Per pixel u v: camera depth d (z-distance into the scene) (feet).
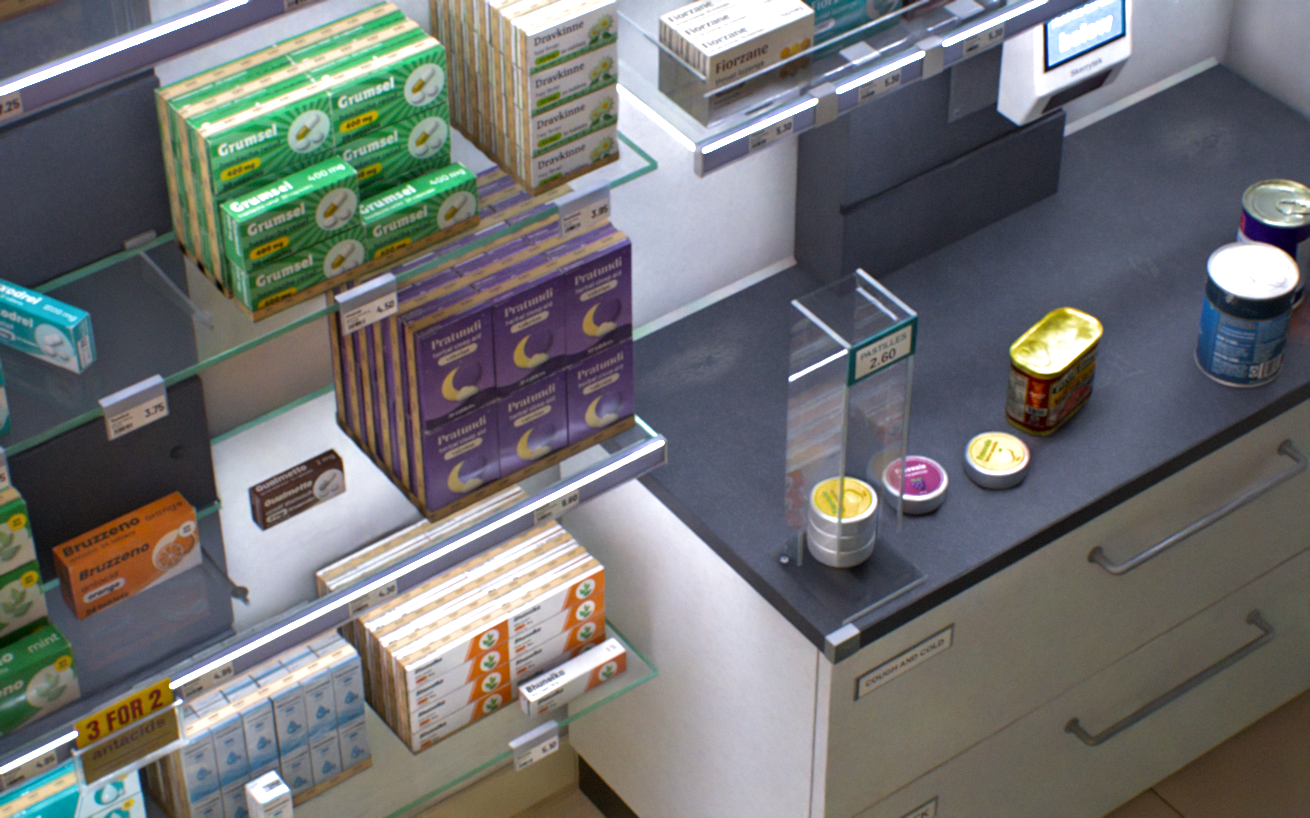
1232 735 10.478
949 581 8.674
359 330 8.171
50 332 7.213
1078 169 10.227
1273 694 10.503
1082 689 9.595
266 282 7.348
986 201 9.891
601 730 10.172
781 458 9.081
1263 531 9.777
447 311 7.925
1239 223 9.995
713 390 9.325
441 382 7.998
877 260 9.692
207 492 8.328
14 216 7.358
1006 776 9.597
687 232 9.427
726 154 8.052
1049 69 9.131
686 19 7.997
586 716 10.233
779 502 8.929
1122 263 9.826
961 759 9.349
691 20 7.993
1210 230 9.965
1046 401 9.059
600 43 7.643
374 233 7.487
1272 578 10.004
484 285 8.014
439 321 7.897
